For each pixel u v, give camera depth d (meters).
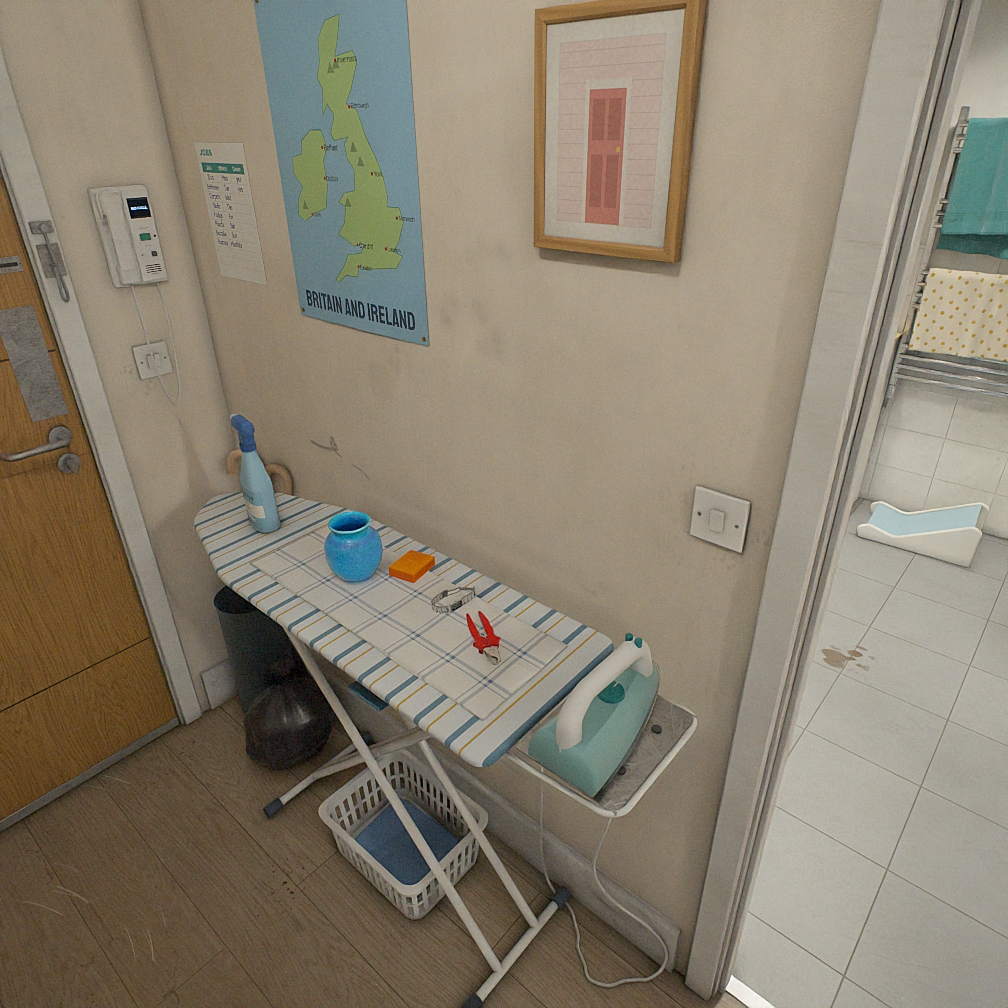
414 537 1.608
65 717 1.920
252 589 1.392
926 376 3.106
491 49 1.006
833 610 2.696
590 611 1.309
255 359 1.788
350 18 1.157
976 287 2.775
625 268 0.995
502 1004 1.501
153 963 1.583
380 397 1.495
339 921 1.662
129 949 1.611
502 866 1.629
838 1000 1.500
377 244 1.317
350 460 1.667
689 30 0.804
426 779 1.873
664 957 1.543
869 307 0.792
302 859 1.804
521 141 1.030
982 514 3.060
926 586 2.828
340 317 1.477
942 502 3.256
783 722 1.133
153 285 1.748
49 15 1.434
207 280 1.801
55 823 1.906
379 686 1.146
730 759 1.190
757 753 1.145
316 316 1.535
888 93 0.707
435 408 1.387
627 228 0.953
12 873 1.779
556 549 1.307
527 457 1.267
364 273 1.372
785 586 0.995
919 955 1.579
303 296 1.540
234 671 2.156
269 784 2.011
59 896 1.724
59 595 1.807
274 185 1.464
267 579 1.421
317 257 1.454
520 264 1.115
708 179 0.872
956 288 2.821
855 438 0.891
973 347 2.842
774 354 0.899
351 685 1.229
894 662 2.433
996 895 1.699
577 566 1.287
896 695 2.294
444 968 1.566
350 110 1.236
